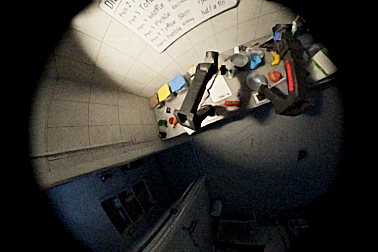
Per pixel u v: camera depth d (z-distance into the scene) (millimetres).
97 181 849
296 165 742
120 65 376
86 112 325
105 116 453
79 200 472
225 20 238
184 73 722
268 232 663
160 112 914
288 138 840
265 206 993
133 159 583
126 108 642
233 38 372
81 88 288
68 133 212
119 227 726
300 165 696
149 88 776
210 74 266
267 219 914
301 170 675
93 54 201
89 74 284
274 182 955
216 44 433
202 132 1630
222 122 1425
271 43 165
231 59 473
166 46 377
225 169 1450
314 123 540
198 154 1712
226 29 302
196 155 1734
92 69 271
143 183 1557
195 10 180
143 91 781
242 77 484
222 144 1457
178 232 571
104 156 388
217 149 1509
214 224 1297
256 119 1123
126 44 265
